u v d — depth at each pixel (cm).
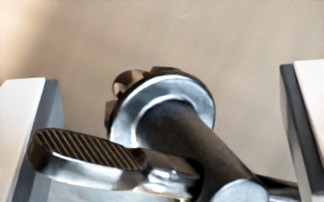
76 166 9.2
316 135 10.1
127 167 9.6
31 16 19.4
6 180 9.7
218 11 18.8
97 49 19.5
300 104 10.9
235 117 19.6
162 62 19.4
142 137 11.4
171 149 10.8
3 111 11.3
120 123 11.5
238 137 19.8
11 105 11.4
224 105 19.5
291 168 19.9
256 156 19.9
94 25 19.3
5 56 19.9
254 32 18.8
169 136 11.0
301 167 10.1
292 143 10.9
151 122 11.4
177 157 10.4
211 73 19.3
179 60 19.3
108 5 19.1
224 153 10.5
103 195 18.2
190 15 18.9
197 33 19.0
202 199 10.0
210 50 19.1
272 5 18.6
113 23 19.2
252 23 18.8
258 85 19.3
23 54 19.8
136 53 19.4
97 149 9.6
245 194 10.1
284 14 18.6
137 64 19.5
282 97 11.8
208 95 11.9
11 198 9.6
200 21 18.9
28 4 19.3
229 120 19.7
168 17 19.0
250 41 18.9
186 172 10.1
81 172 9.2
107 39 19.4
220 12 18.8
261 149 19.8
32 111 11.2
